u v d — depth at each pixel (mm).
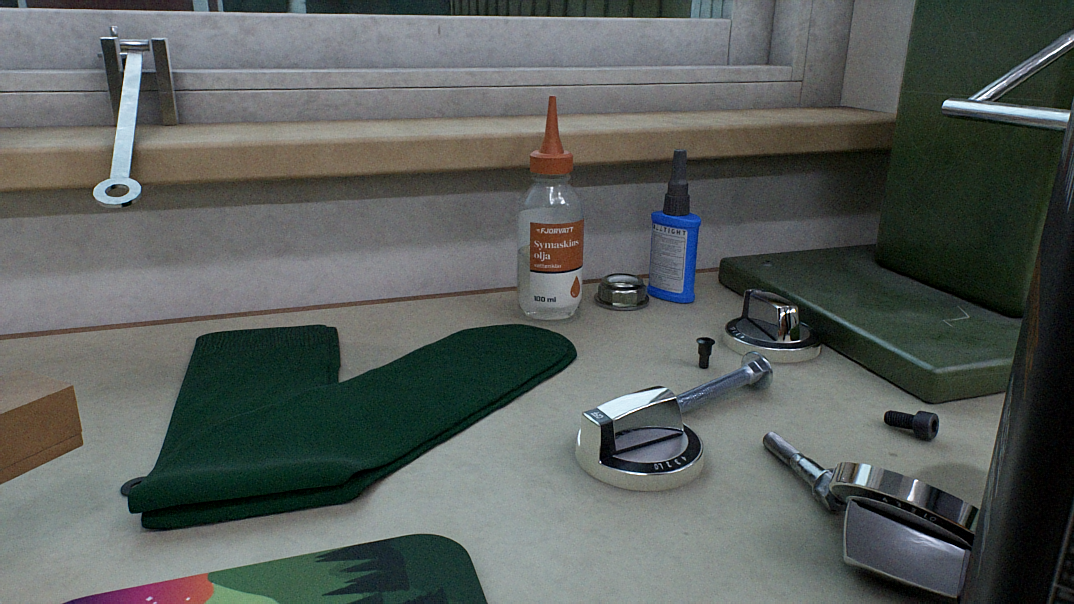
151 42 535
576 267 519
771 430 392
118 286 525
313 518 320
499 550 301
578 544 305
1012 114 361
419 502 331
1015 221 472
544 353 470
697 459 350
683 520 321
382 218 565
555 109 498
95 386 433
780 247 681
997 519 137
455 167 535
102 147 466
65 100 543
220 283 544
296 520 319
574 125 580
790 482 348
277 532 311
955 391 420
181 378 444
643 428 354
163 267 530
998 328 468
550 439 382
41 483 343
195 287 540
